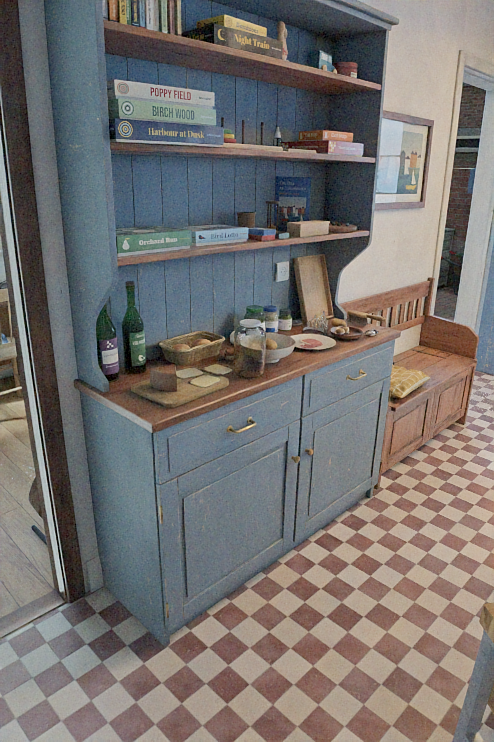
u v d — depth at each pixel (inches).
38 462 68.92
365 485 97.22
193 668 66.05
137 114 52.58
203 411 60.41
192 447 61.13
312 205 91.07
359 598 77.76
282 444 74.87
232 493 69.28
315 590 79.28
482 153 153.55
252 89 74.74
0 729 57.39
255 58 61.27
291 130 82.57
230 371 68.34
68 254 61.20
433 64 108.04
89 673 64.92
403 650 68.85
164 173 68.12
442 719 59.47
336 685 63.94
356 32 79.40
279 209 83.21
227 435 65.03
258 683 64.13
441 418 121.73
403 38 98.20
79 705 60.70
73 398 67.97
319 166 89.68
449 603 76.74
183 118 56.76
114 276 55.59
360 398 87.02
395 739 57.26
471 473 111.30
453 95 117.31
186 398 60.45
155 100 54.36
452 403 124.37
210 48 56.48
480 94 490.47
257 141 78.10
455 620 73.63
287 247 89.29
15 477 107.48
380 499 102.17
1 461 113.34
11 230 56.93
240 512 71.68
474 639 70.40
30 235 57.78
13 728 57.60
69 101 53.18
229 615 74.48
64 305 63.65
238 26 60.78
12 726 57.82
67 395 67.22
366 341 84.11
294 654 68.28
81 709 60.23
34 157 56.36
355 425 88.45
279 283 90.27
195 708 60.80
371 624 73.08
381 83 80.00
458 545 89.18
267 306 86.43
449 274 304.33
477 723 29.48
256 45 61.84
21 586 78.76
